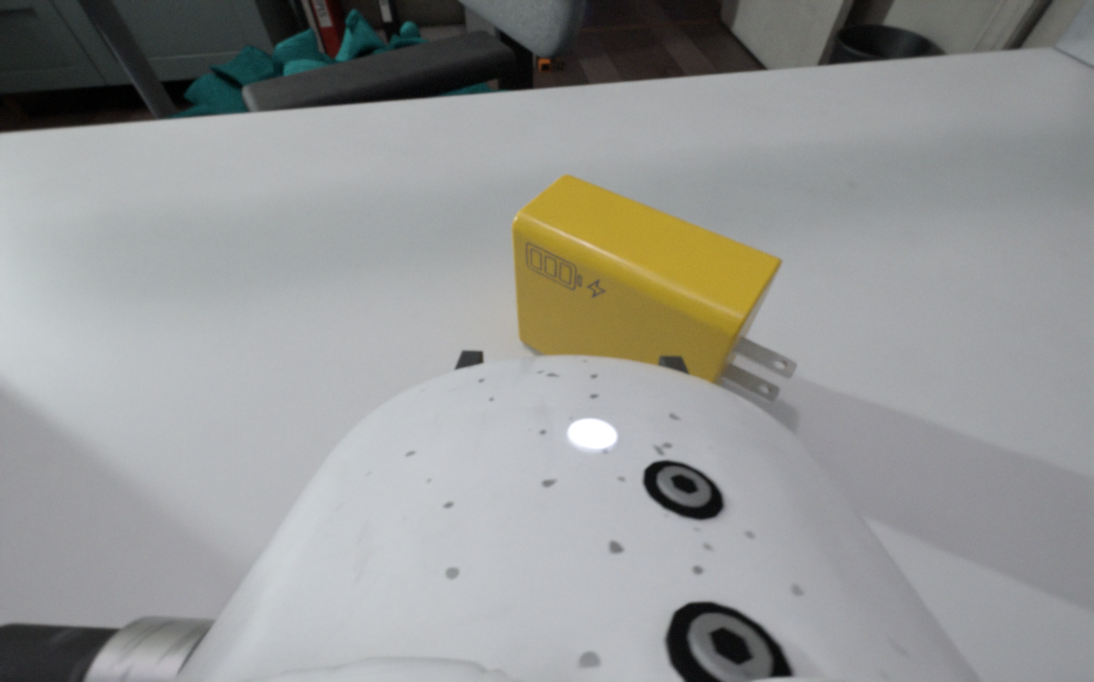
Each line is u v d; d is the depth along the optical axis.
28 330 0.196
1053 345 0.185
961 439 0.162
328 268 0.216
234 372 0.182
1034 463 0.156
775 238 0.225
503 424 0.051
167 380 0.180
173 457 0.161
